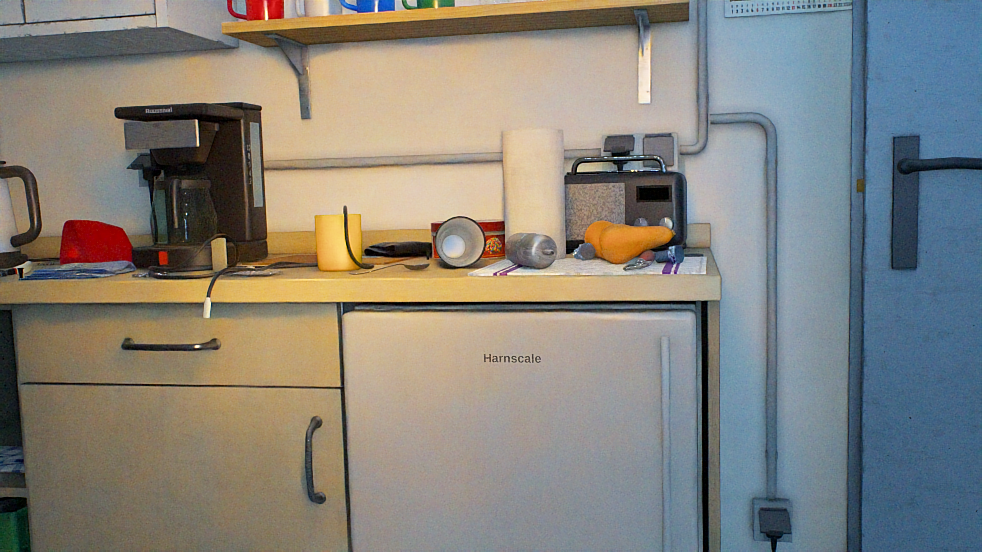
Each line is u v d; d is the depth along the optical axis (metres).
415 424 1.478
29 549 1.795
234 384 1.577
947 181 1.562
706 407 1.504
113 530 1.653
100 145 2.199
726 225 1.935
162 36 1.922
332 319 1.530
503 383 1.443
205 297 1.528
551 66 1.972
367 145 2.070
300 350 1.547
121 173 2.196
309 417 1.556
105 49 2.068
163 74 2.149
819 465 1.947
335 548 1.572
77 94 2.197
